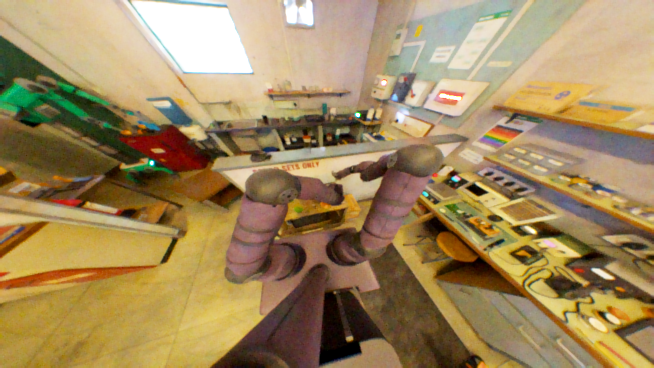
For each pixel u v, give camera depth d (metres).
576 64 0.633
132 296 1.103
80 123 1.857
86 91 1.527
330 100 2.276
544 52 0.696
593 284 0.592
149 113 1.838
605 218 0.677
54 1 1.073
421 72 1.266
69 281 0.960
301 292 0.139
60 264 0.774
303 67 1.809
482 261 1.277
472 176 1.056
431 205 1.010
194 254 1.350
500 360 0.895
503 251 0.766
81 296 1.096
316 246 0.558
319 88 2.077
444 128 1.241
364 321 0.237
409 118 1.500
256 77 1.781
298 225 1.497
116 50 1.340
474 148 1.080
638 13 0.506
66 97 1.619
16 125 1.551
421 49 1.201
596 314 0.569
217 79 1.706
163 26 1.344
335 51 1.746
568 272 0.693
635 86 0.542
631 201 0.601
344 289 0.460
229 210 1.756
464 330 0.994
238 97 1.925
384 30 1.516
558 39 0.654
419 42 1.197
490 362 0.888
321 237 0.588
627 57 0.540
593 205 0.591
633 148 0.577
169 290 1.136
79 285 1.150
